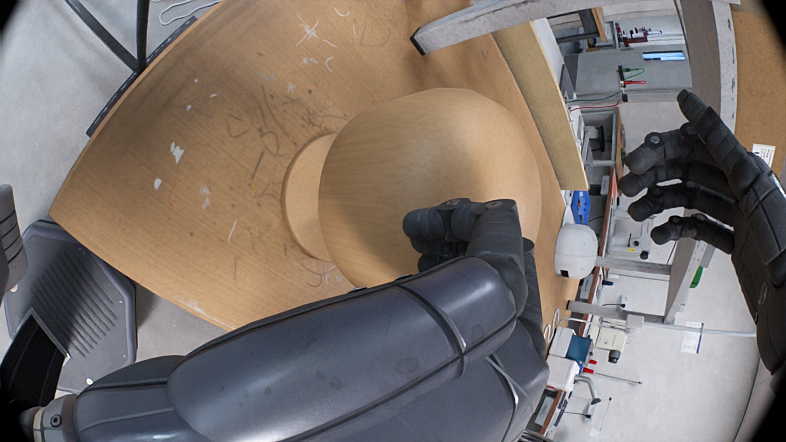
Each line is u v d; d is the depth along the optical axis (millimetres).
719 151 85
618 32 3443
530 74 729
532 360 55
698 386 1339
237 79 264
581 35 1930
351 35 350
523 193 192
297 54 304
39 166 522
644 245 2147
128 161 202
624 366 1964
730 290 1512
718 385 1172
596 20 1715
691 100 103
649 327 1991
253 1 261
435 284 51
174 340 883
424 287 50
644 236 2186
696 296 1782
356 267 206
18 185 454
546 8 277
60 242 468
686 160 127
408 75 420
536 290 79
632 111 2803
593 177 3233
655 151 131
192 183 245
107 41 551
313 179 312
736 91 180
